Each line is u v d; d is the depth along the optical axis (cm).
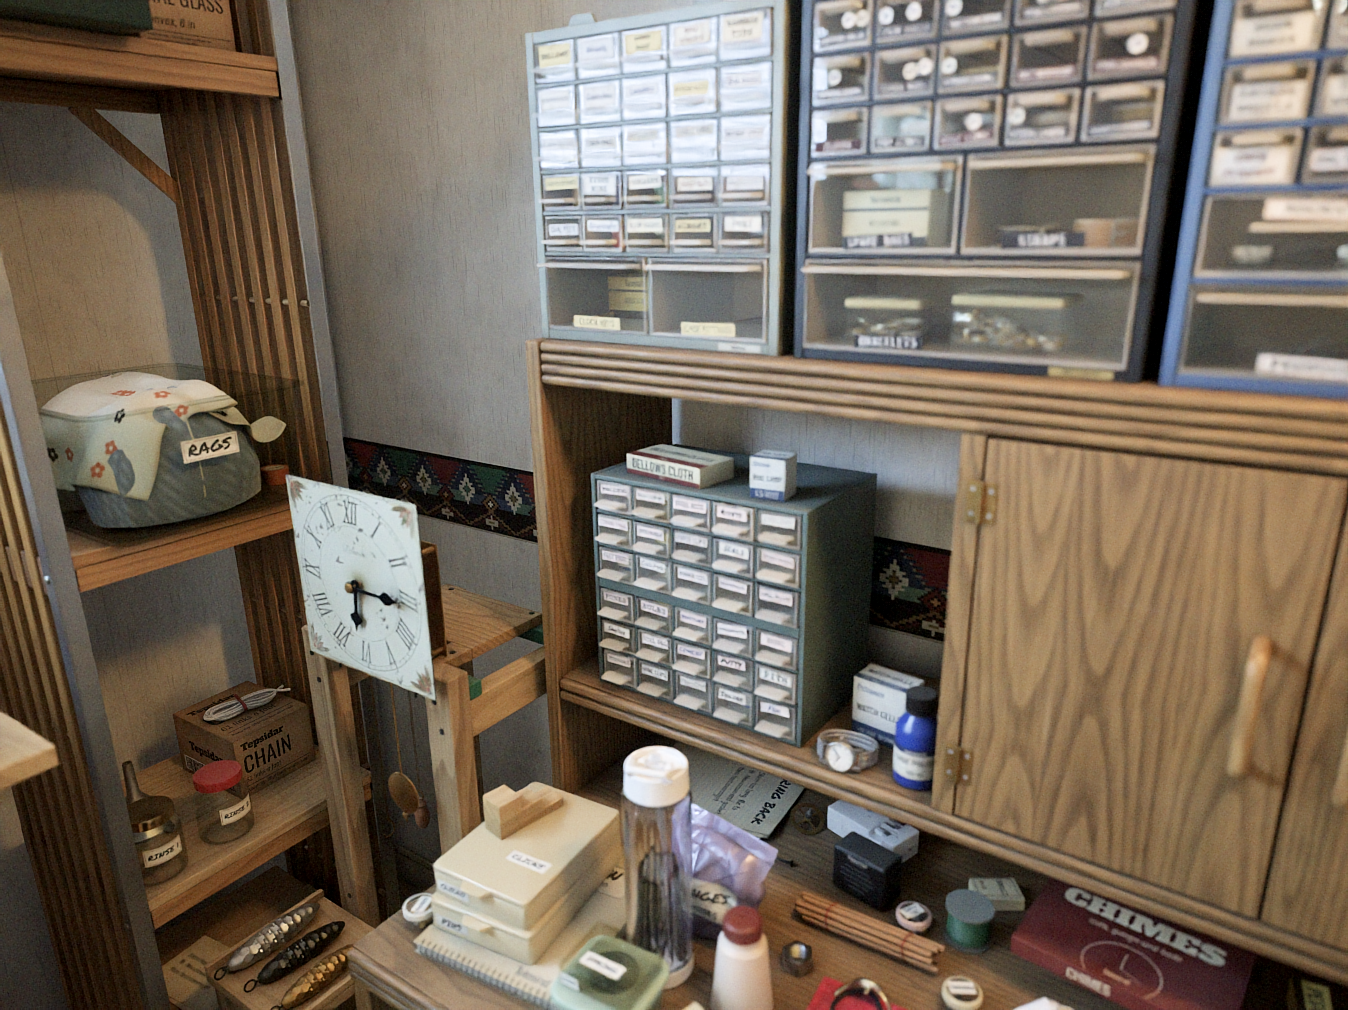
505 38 135.9
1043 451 77.8
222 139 128.3
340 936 133.4
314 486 108.2
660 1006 93.2
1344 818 72.0
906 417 83.8
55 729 116.4
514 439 156.3
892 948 97.6
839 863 107.7
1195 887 79.9
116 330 145.9
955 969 97.2
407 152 153.3
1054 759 84.2
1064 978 90.1
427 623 102.4
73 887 128.5
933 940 101.1
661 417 130.0
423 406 167.5
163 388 116.2
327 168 165.8
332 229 169.3
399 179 156.1
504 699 119.6
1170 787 78.9
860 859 105.4
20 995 150.6
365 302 169.3
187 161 133.8
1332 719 70.7
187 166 134.1
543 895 97.4
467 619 127.9
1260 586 71.1
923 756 94.4
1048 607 80.9
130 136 143.2
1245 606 72.1
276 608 152.0
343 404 181.0
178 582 160.6
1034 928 93.8
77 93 125.6
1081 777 83.2
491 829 105.6
